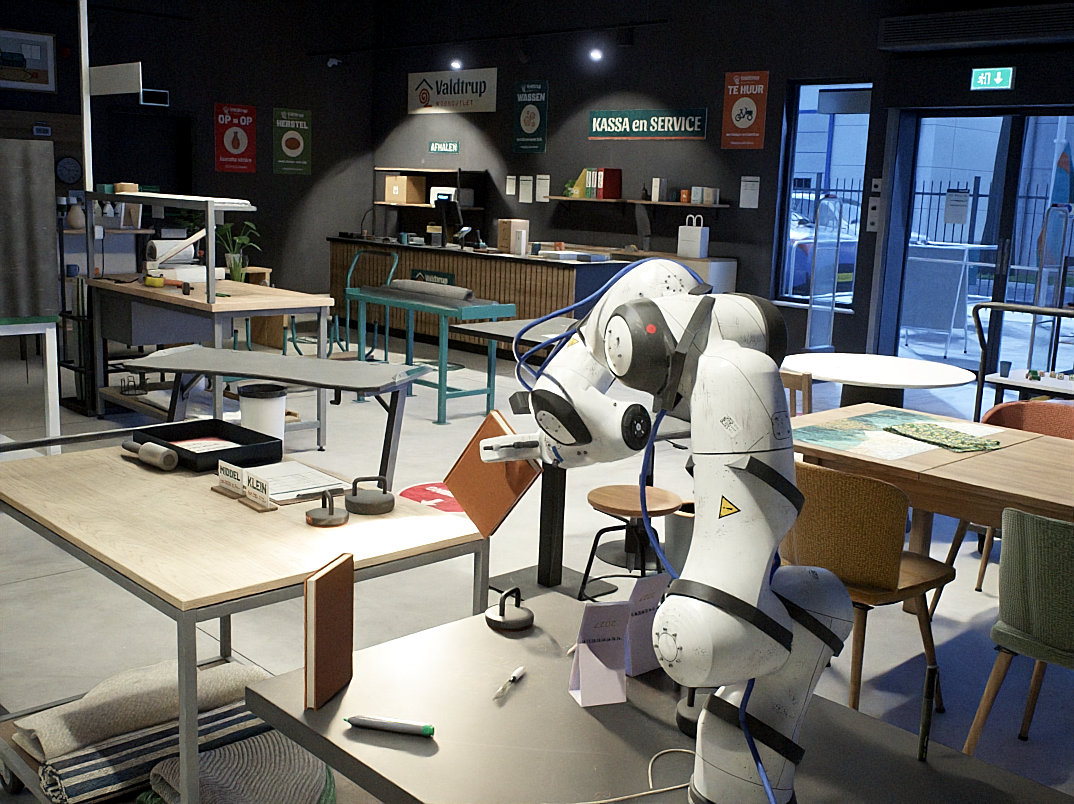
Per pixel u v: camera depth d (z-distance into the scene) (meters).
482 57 13.664
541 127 13.060
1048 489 3.272
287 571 2.118
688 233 11.254
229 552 2.210
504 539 5.100
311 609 1.720
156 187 13.621
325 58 14.682
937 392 9.405
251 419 5.960
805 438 3.816
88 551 2.228
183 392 5.184
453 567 4.706
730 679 1.194
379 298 7.787
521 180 13.389
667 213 11.868
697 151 11.510
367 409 7.823
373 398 8.218
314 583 1.706
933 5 9.590
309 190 14.832
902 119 9.935
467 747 1.652
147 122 13.420
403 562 2.277
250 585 2.041
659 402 5.023
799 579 1.262
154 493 2.591
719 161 11.328
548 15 12.810
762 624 1.191
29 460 2.836
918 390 9.466
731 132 11.184
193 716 2.003
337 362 5.096
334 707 1.760
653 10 11.733
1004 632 2.981
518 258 9.887
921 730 1.656
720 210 11.379
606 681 1.807
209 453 2.794
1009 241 9.629
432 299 7.549
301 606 4.218
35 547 4.751
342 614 1.806
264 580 2.066
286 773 2.564
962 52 9.453
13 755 2.724
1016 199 9.563
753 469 1.199
